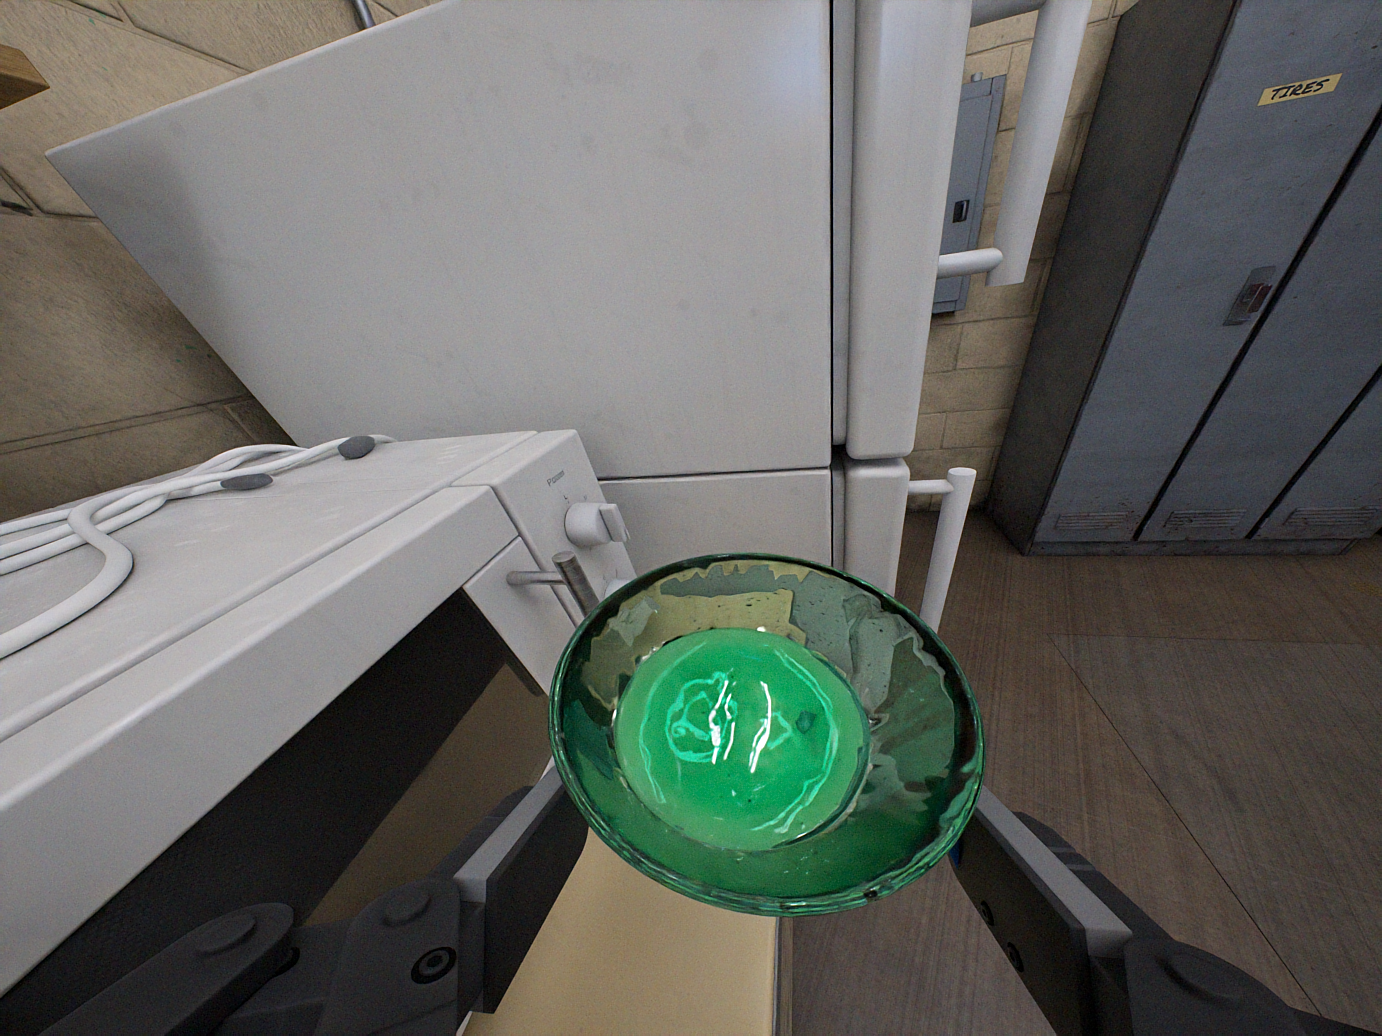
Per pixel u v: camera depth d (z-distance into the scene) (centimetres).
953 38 21.4
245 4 51.4
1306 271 100.8
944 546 45.5
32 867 9.3
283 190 31.0
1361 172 89.7
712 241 28.6
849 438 36.5
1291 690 107.5
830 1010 70.6
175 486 27.4
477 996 6.1
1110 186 113.0
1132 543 157.1
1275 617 127.6
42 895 9.4
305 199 31.1
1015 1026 66.6
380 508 21.6
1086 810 90.7
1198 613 132.7
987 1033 66.4
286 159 29.7
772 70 23.1
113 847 10.3
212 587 16.2
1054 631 134.0
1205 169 93.1
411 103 26.6
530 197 28.7
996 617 142.4
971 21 23.3
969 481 40.2
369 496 23.7
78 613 15.4
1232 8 80.6
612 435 39.7
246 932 5.3
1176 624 130.1
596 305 32.5
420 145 27.9
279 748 13.7
